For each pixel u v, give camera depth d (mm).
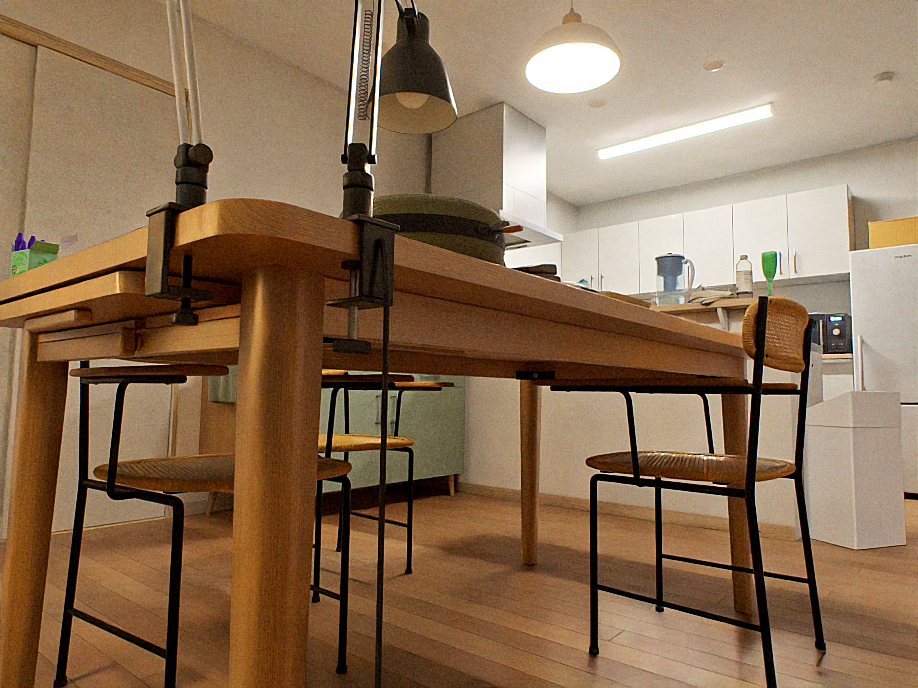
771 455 2545
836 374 4040
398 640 1427
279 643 531
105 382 1109
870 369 3730
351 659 1321
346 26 3032
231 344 598
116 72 2681
